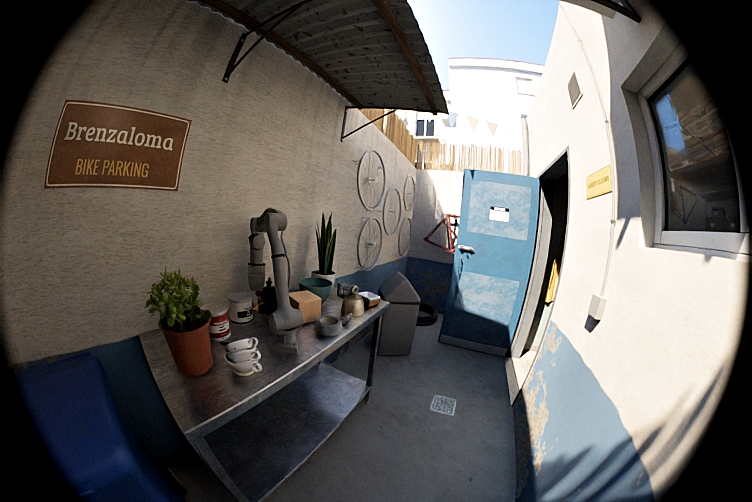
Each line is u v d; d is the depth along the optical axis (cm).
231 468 55.0
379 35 63.3
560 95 92.5
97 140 23.8
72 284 22.9
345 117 147.2
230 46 55.2
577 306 82.5
